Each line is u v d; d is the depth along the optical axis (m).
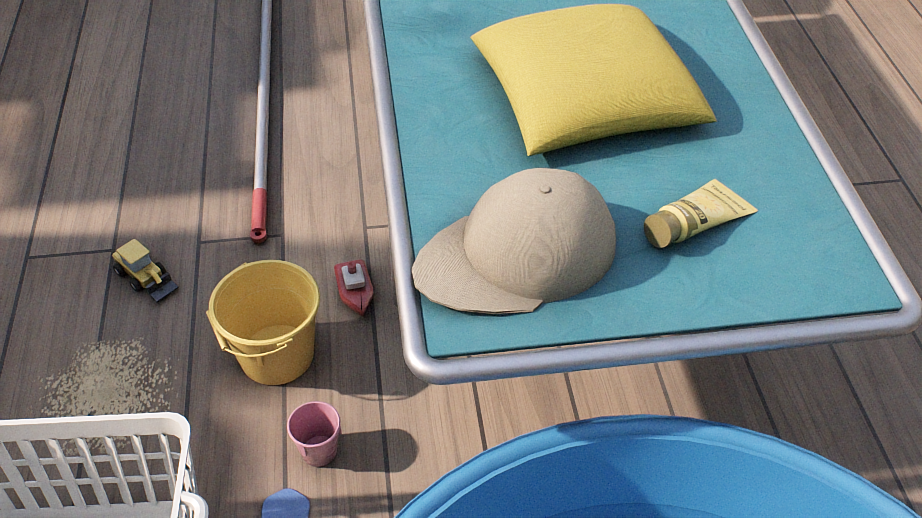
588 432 1.142
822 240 1.171
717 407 1.398
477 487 1.098
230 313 1.401
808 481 1.117
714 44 1.449
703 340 1.054
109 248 1.595
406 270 1.118
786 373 1.441
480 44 1.379
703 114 1.276
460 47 1.434
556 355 1.037
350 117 1.836
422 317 1.081
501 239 1.070
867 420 1.386
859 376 1.439
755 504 1.176
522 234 1.060
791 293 1.112
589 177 1.243
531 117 1.242
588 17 1.341
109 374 1.421
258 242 1.598
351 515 1.273
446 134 1.297
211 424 1.365
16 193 1.681
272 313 1.463
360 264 1.544
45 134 1.789
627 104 1.244
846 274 1.134
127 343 1.461
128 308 1.508
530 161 1.262
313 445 1.256
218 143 1.779
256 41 2.001
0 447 1.137
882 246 1.156
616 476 1.184
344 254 1.593
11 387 1.403
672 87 1.261
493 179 1.237
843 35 2.048
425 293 1.082
